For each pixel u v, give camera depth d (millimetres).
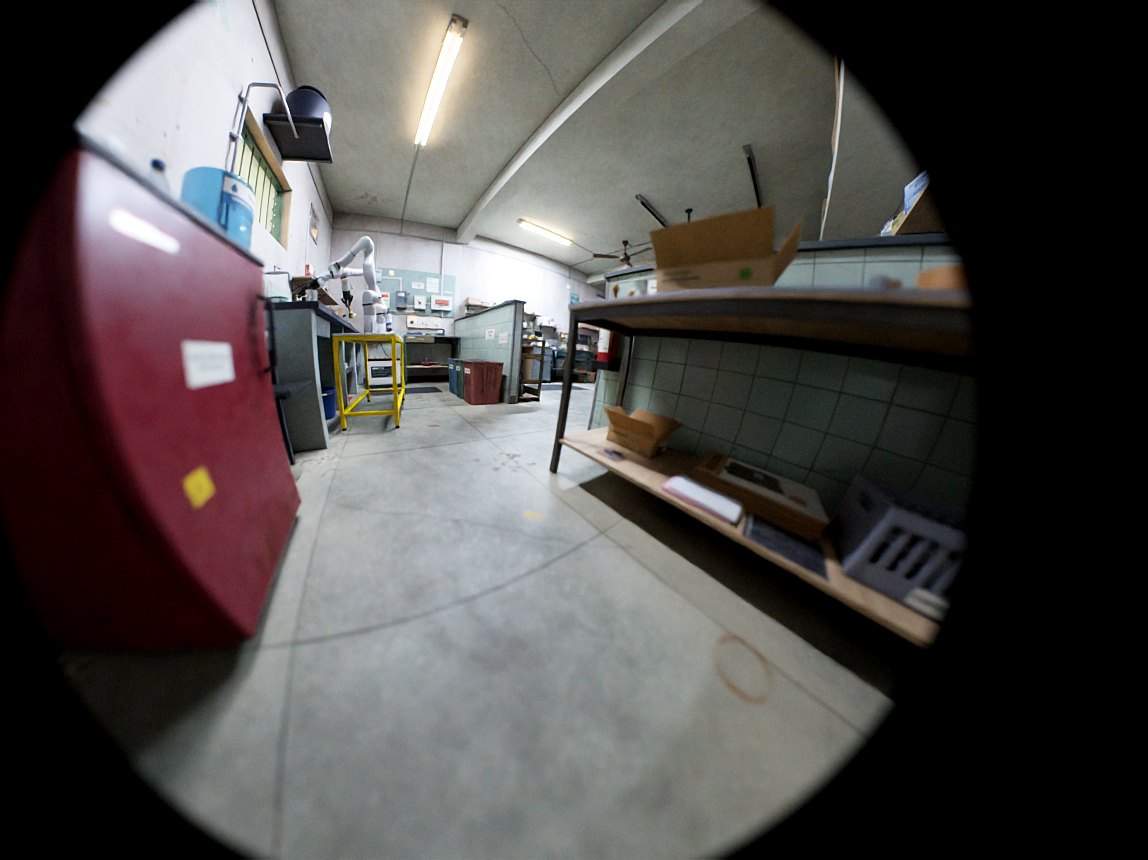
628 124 1023
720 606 339
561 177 1878
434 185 2144
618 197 2009
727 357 678
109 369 93
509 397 2420
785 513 348
